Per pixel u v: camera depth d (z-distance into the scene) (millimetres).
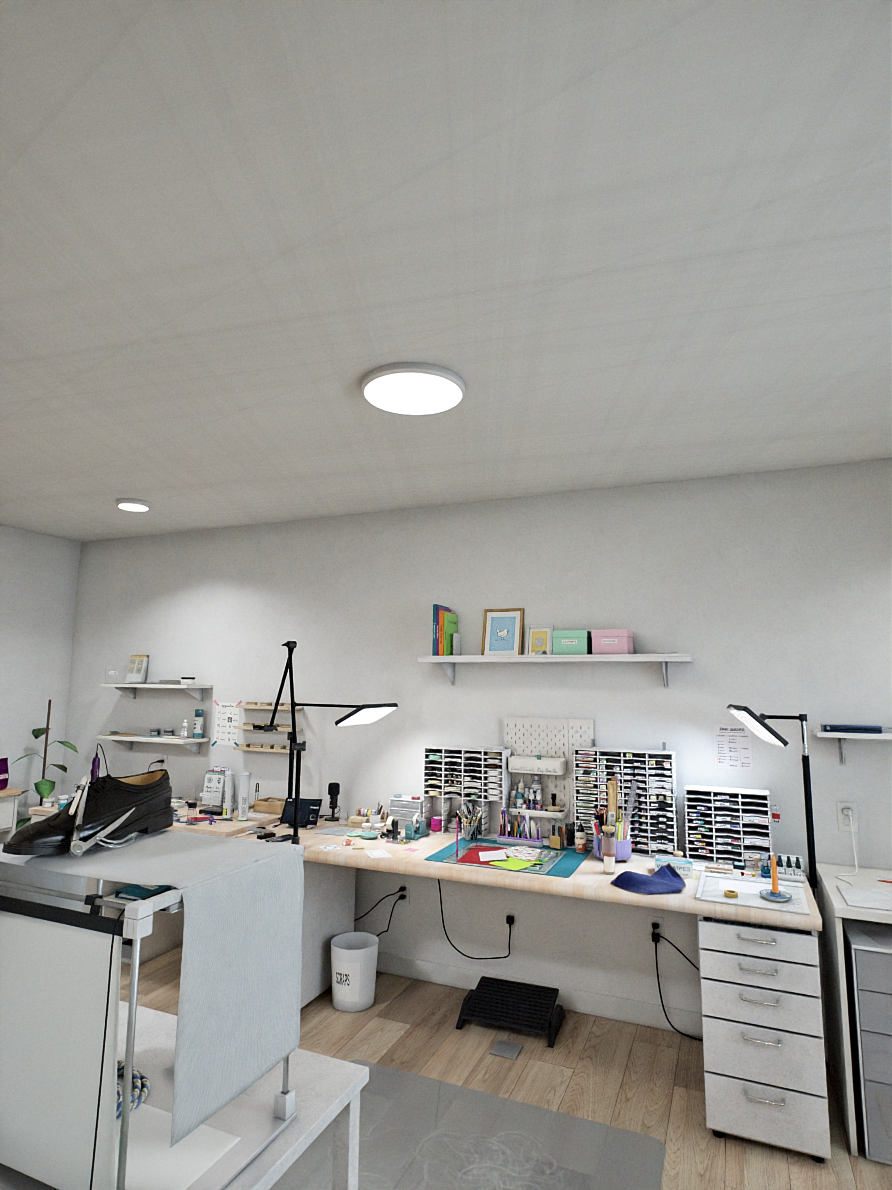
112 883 3730
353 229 1424
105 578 4606
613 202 1337
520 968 3175
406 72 1055
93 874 1016
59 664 4553
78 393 2259
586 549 3307
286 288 1641
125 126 1163
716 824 2779
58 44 1014
